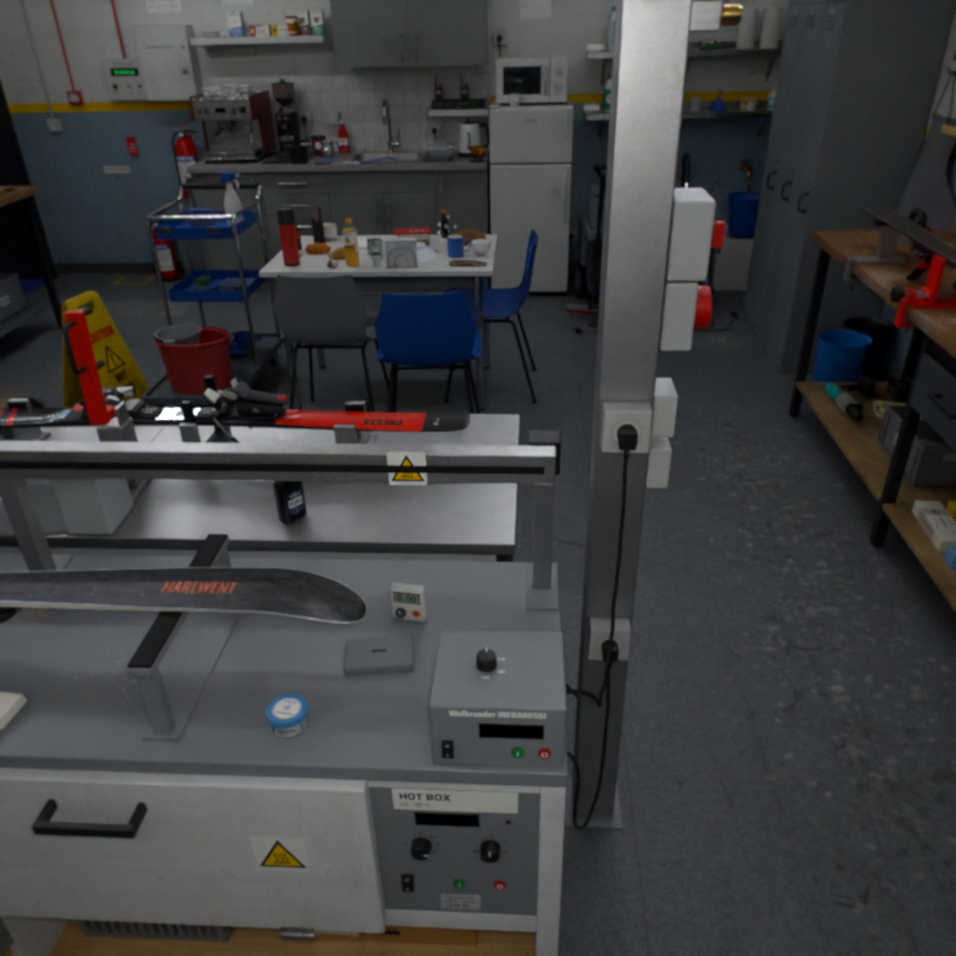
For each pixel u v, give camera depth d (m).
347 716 1.306
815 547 3.011
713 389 4.274
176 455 1.469
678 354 4.715
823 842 1.951
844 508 3.240
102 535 1.744
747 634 2.602
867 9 3.559
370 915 1.387
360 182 5.407
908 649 2.526
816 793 2.072
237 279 4.428
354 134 5.791
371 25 5.160
